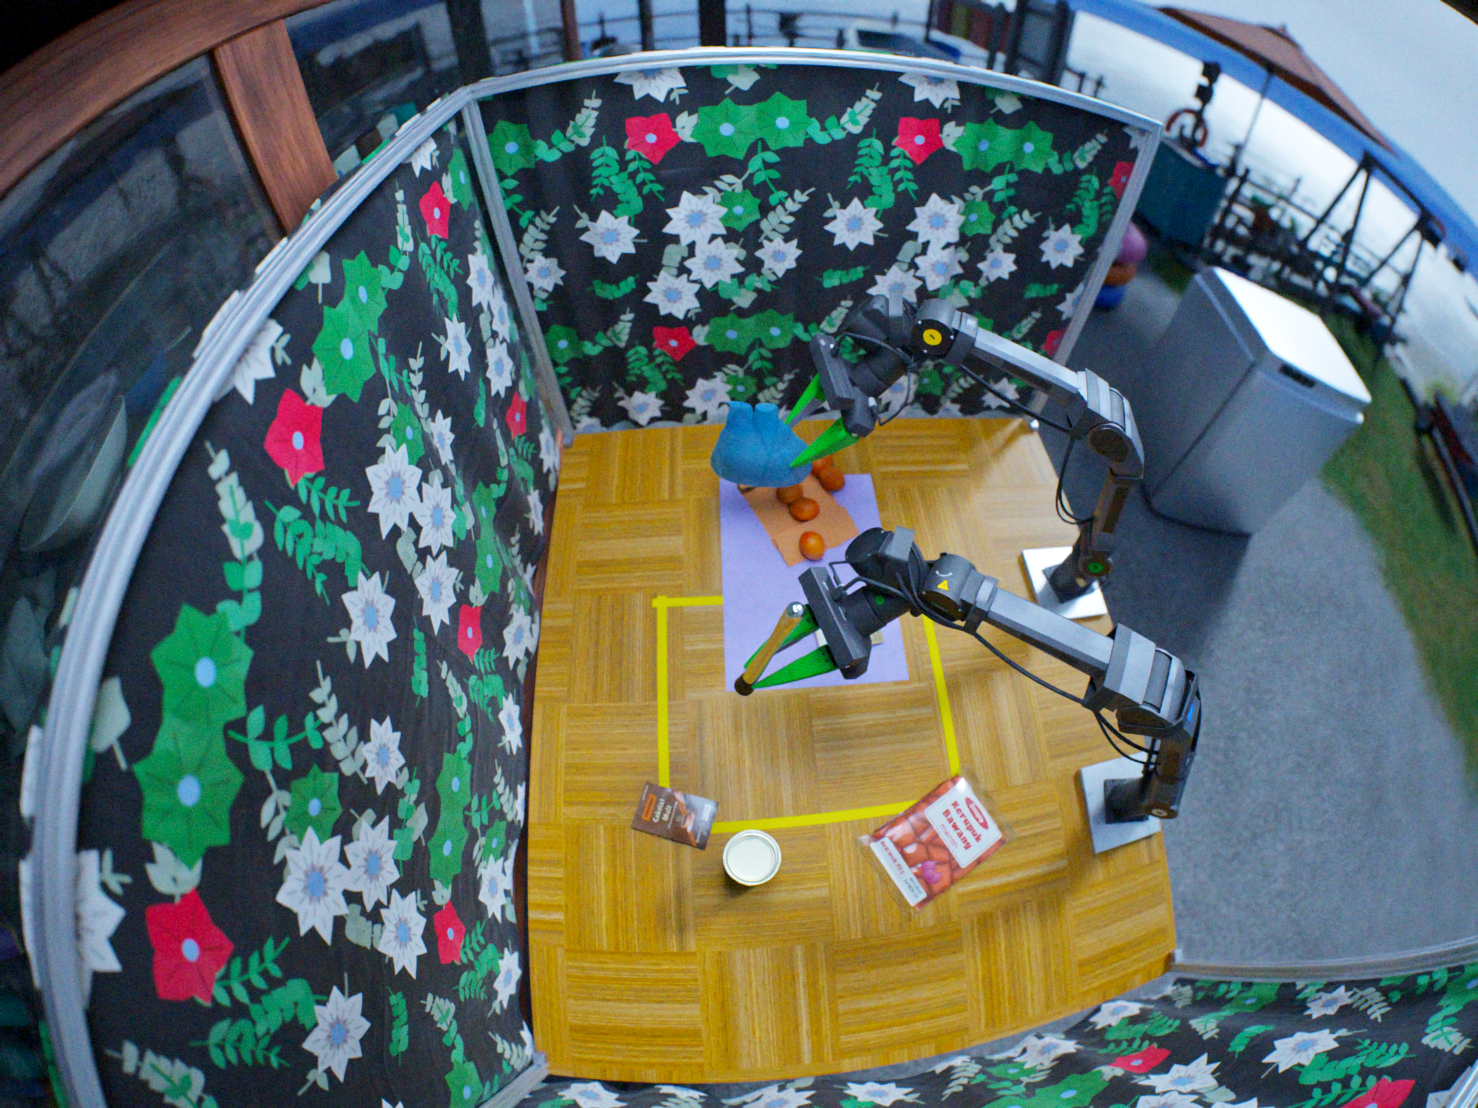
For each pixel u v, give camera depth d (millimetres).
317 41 449
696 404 1130
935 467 1115
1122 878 688
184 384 219
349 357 424
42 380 183
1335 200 2301
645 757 830
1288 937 1090
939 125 649
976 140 656
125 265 292
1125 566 1957
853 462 1121
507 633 818
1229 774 1488
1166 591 1894
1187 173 2901
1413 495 2212
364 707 432
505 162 662
